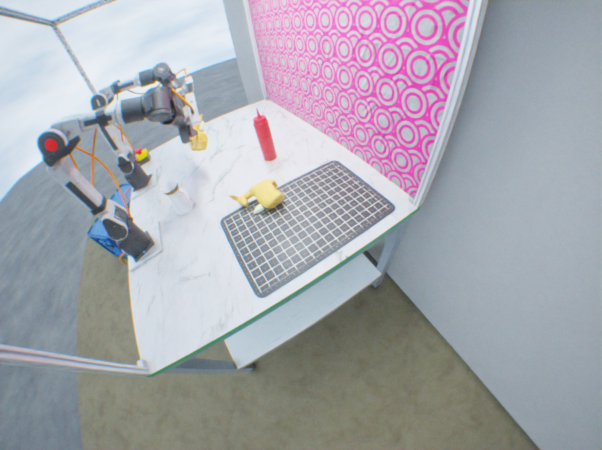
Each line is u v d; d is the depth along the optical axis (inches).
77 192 12.02
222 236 22.20
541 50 7.54
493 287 21.67
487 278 22.12
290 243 21.18
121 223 16.69
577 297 11.68
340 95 24.83
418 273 36.11
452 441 24.49
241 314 17.02
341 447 26.44
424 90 15.25
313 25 20.27
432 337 38.11
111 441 21.28
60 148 8.88
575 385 12.35
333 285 37.46
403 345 37.83
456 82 12.07
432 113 15.98
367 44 16.69
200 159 32.15
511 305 19.79
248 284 18.76
